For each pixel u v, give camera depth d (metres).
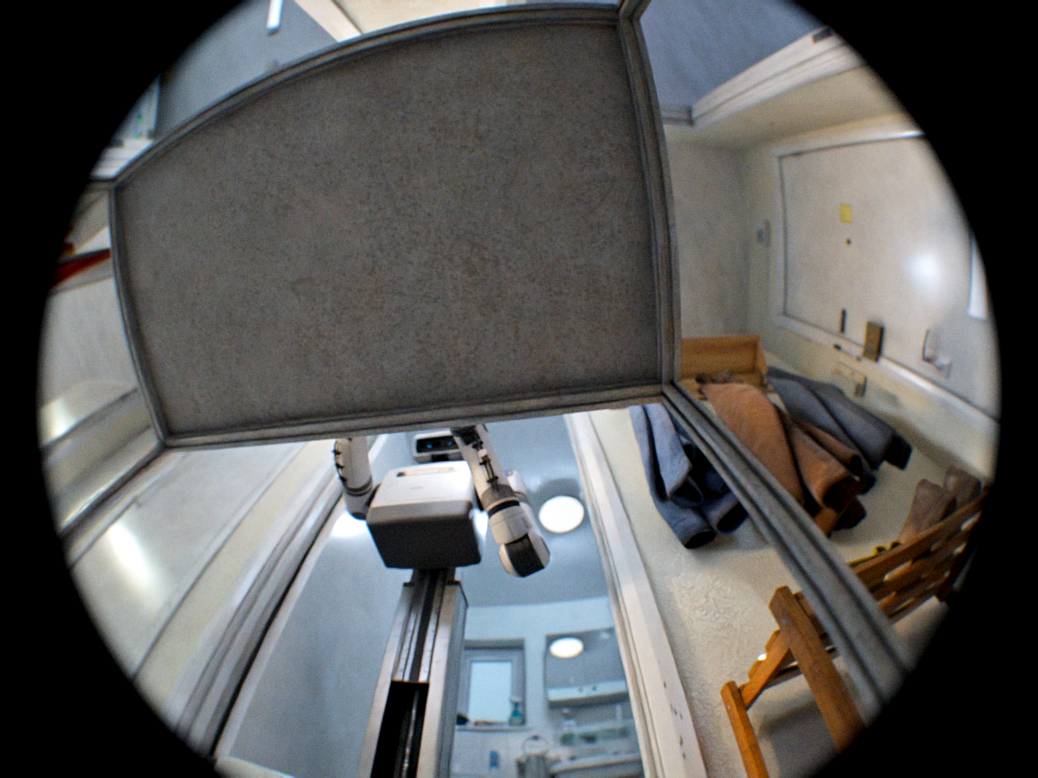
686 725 0.412
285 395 0.637
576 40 0.430
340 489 1.323
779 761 0.303
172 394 0.633
